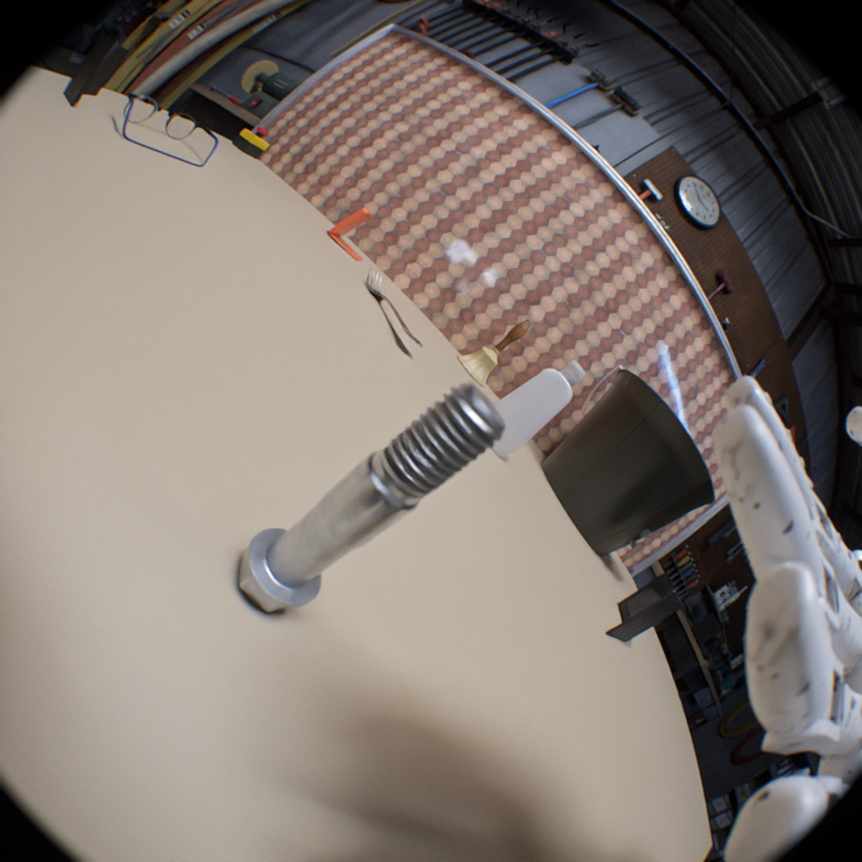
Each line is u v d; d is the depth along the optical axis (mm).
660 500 455
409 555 138
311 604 86
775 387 1218
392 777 59
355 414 182
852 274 626
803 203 729
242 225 227
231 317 140
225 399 109
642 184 1024
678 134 912
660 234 554
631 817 87
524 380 755
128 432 68
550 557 298
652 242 582
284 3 416
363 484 58
